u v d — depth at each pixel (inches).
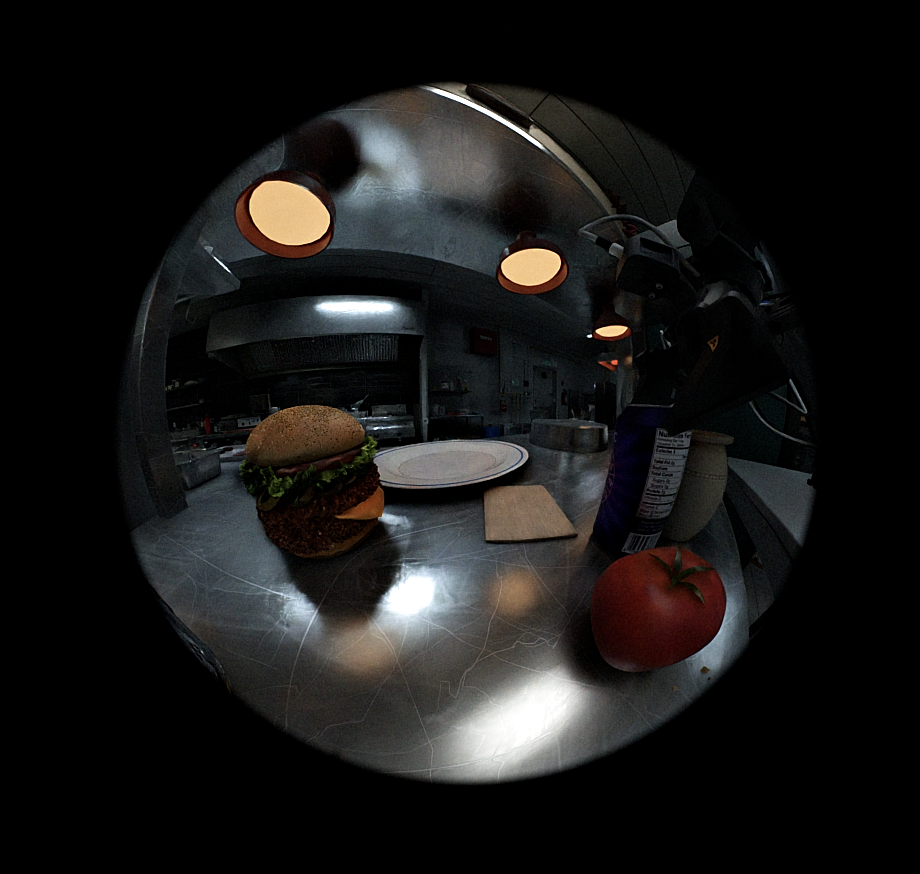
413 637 2.05
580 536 4.82
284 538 2.68
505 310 108.75
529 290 11.61
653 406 2.95
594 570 3.33
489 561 4.30
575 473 10.36
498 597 3.10
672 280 2.07
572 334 136.26
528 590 3.20
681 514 2.91
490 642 2.01
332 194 3.06
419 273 67.41
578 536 4.84
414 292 84.05
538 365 163.73
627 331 15.13
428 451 15.33
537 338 158.96
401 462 12.60
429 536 5.39
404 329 70.73
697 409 2.00
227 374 50.37
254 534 3.31
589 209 4.49
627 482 3.47
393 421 81.93
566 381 189.25
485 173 3.52
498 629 2.28
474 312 113.57
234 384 54.69
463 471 11.04
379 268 58.33
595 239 3.00
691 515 2.61
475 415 107.97
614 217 2.35
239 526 3.26
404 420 84.41
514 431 143.67
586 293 14.08
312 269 44.28
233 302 33.62
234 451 14.72
